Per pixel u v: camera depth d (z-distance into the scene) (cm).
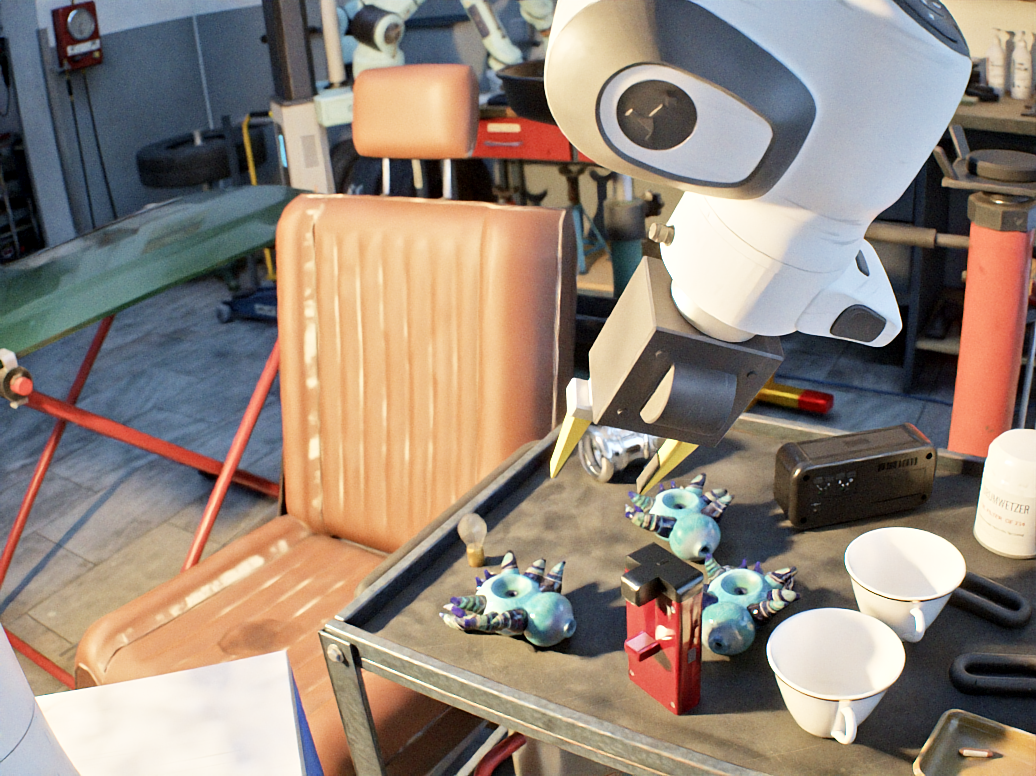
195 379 352.0
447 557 87.2
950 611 72.7
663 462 61.0
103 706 69.7
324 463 161.1
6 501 277.4
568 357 140.1
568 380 141.5
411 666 72.2
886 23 34.3
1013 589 73.8
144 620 136.4
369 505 157.2
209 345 383.3
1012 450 75.7
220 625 138.0
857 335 47.9
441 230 138.0
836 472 82.6
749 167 38.2
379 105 140.0
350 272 148.6
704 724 65.3
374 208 145.9
